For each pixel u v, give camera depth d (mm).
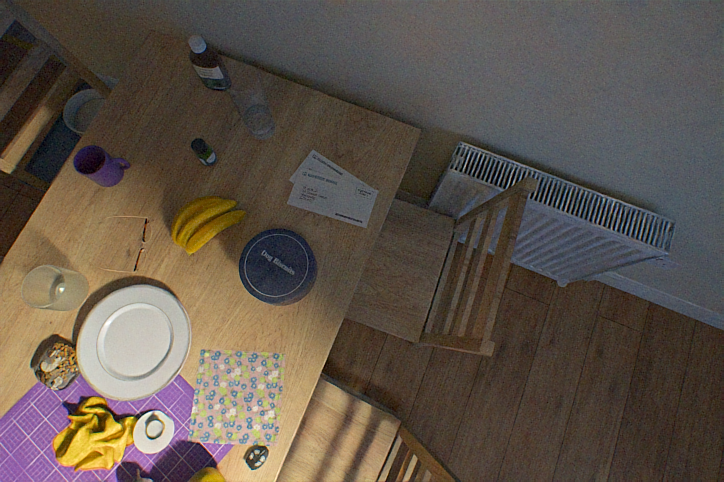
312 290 1130
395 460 1703
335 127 1252
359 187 1200
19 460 1021
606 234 1192
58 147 2042
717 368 1797
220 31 1275
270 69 1364
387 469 1310
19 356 1084
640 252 1218
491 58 942
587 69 865
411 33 968
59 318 1109
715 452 1714
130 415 1047
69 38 1780
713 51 725
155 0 1260
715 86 785
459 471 1693
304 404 1057
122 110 1264
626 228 1177
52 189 1199
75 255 1151
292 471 1288
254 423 1045
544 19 798
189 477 1013
